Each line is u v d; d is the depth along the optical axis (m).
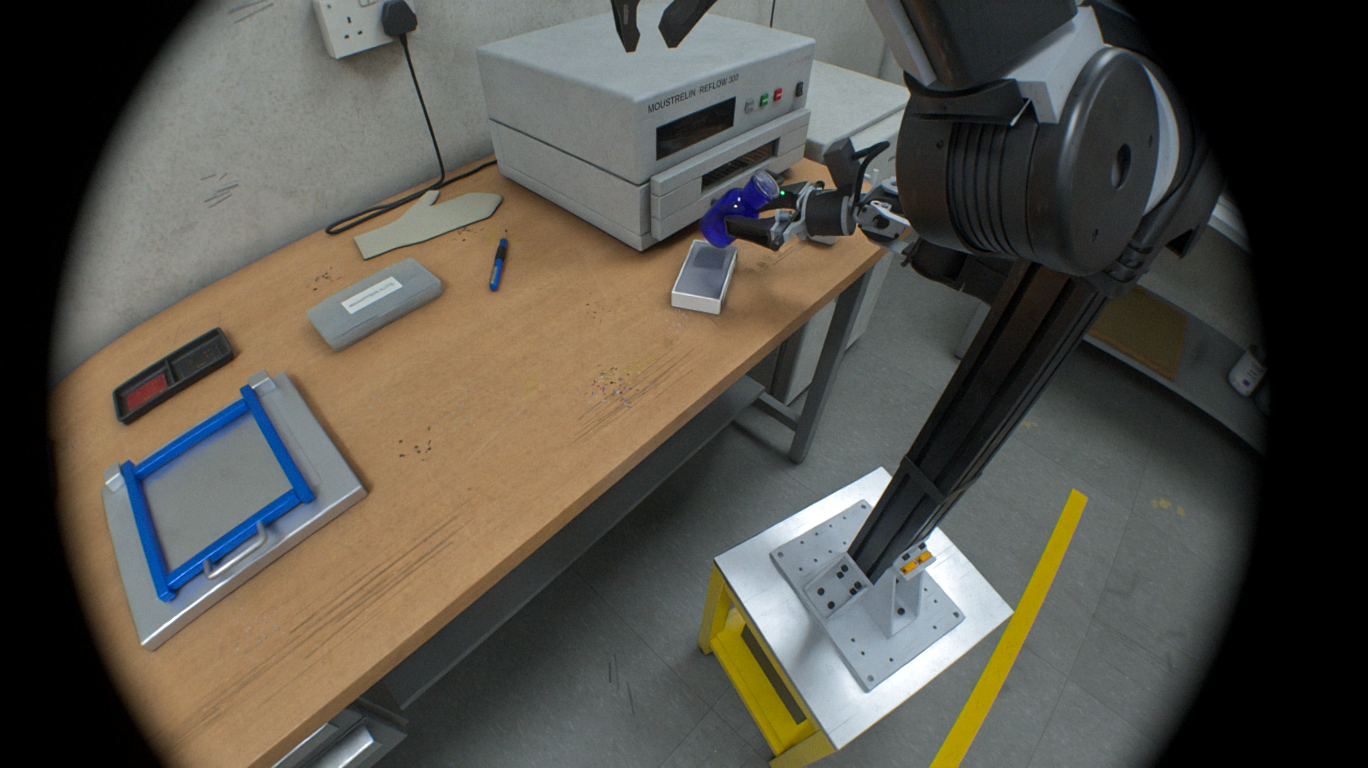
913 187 0.248
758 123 0.836
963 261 0.570
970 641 0.749
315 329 0.712
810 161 1.027
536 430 0.597
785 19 1.476
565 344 0.688
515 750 1.059
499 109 0.850
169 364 0.661
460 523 0.522
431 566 0.493
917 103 0.217
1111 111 0.181
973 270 0.533
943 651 0.742
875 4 0.188
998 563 1.317
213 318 0.734
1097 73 0.172
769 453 1.548
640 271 0.790
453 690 1.134
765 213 0.896
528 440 0.588
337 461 0.547
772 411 1.466
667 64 0.717
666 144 0.712
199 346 0.688
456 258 0.815
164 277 0.738
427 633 0.469
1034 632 1.197
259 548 0.480
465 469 0.564
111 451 0.574
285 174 0.801
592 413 0.613
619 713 1.110
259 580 0.478
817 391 1.287
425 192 0.947
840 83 1.283
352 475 0.536
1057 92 0.175
